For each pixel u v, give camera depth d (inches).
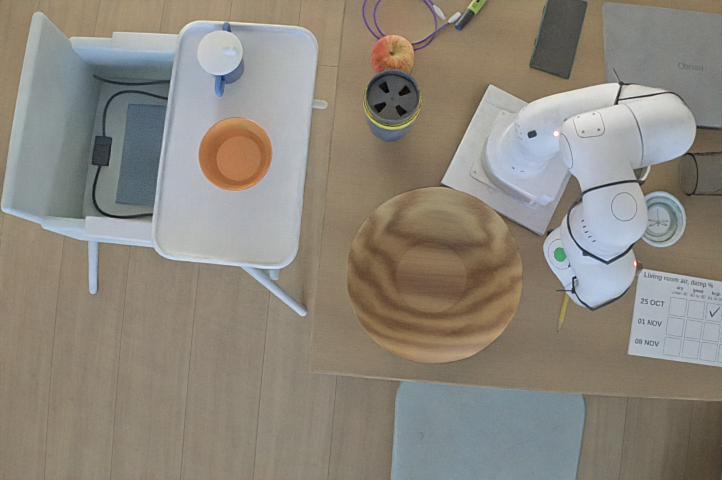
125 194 63.57
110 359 84.13
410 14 57.64
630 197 36.69
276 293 77.36
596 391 54.75
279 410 83.47
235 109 56.55
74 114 59.95
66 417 83.50
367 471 82.74
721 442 82.58
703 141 56.53
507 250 53.12
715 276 55.49
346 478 82.68
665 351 54.71
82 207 63.89
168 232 55.69
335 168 56.51
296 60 56.88
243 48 57.01
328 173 56.50
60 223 56.16
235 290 84.80
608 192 36.74
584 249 40.29
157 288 84.89
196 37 57.14
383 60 54.56
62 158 58.46
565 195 56.19
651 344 54.77
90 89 62.83
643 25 56.52
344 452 82.96
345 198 56.29
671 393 54.66
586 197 37.51
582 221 38.51
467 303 54.83
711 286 55.15
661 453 82.57
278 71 56.81
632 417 83.03
